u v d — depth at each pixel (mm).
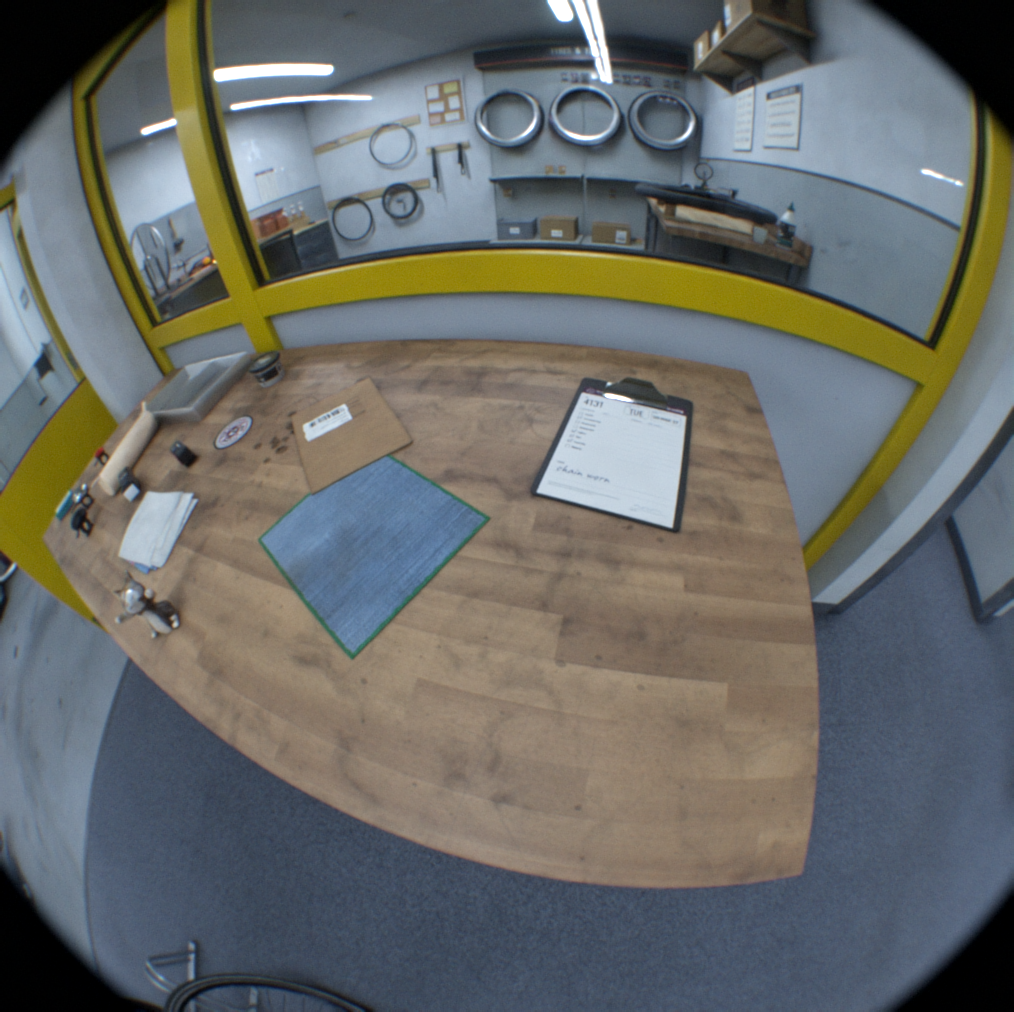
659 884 181
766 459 427
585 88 1980
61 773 572
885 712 776
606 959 499
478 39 1570
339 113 2435
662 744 253
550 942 555
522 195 3242
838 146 531
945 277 342
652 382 533
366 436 491
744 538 361
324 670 306
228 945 389
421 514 406
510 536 384
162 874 497
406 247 4008
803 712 246
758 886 560
